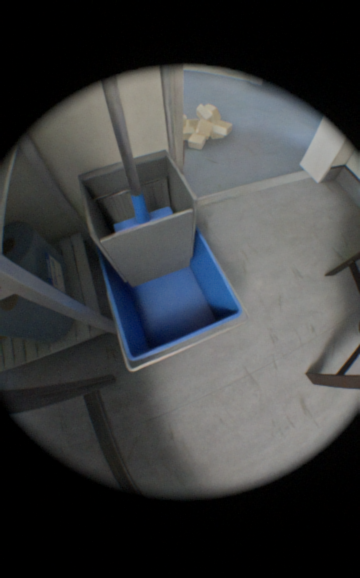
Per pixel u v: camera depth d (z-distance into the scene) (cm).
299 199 110.9
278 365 75.9
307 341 79.4
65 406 69.4
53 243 74.8
